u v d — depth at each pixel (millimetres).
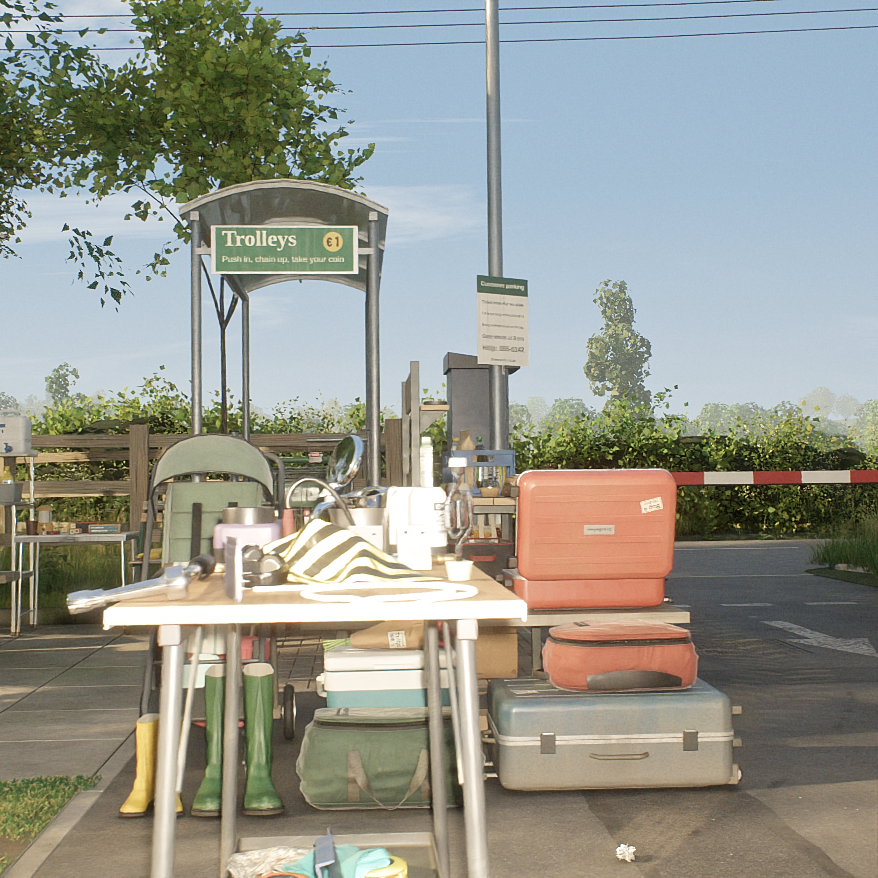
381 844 2257
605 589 4231
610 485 4073
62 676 5905
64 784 3724
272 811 3351
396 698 3736
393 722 3436
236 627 2125
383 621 4119
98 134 9307
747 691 5270
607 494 4078
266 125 9469
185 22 9395
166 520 4147
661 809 3401
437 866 2072
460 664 1474
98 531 7701
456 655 1480
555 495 4064
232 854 2141
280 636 7355
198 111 9274
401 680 3734
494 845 3082
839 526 18250
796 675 5682
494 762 3741
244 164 9292
